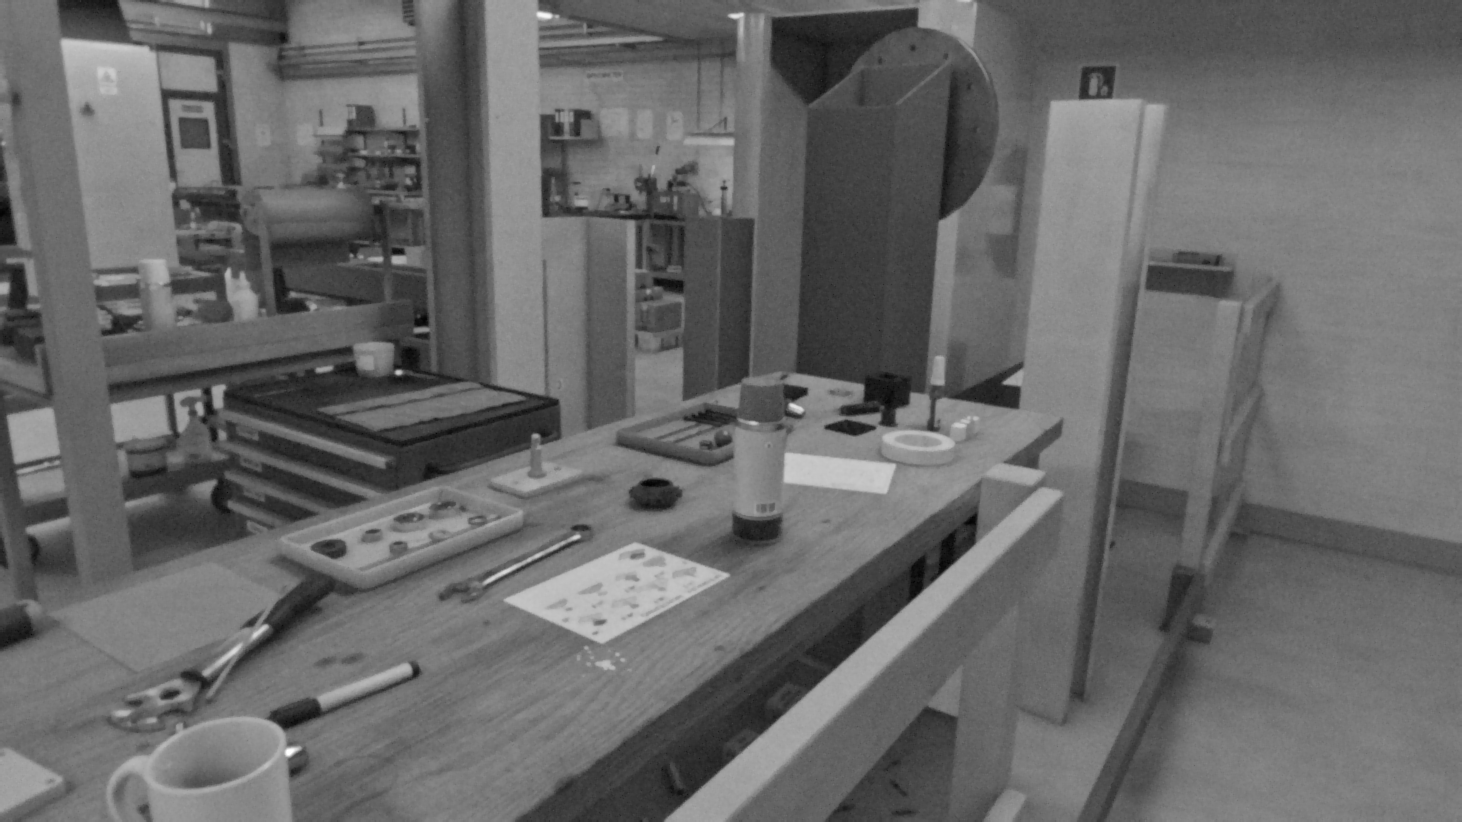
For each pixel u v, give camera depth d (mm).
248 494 2090
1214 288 3633
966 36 2975
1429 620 2987
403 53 12178
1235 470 3651
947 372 3267
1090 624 2454
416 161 12888
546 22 11146
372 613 978
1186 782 2155
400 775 723
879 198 2235
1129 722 2032
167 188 5896
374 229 12650
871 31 3602
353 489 1814
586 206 8767
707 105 10127
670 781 1817
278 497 1975
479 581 1043
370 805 688
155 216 5871
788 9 7910
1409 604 3099
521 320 2369
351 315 2426
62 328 1823
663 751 884
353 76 13289
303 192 2343
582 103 11077
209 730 618
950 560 3153
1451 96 3122
